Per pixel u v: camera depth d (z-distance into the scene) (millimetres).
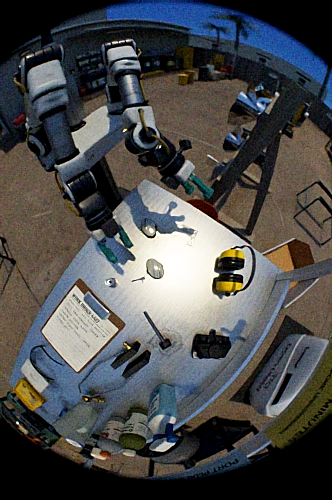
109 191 1023
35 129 225
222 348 340
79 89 2628
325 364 80
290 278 384
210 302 451
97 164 768
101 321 426
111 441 125
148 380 361
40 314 422
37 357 352
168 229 531
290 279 388
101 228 318
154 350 401
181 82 2880
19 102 1474
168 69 3867
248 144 621
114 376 362
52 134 169
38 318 415
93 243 516
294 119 1795
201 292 462
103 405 304
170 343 391
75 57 1490
